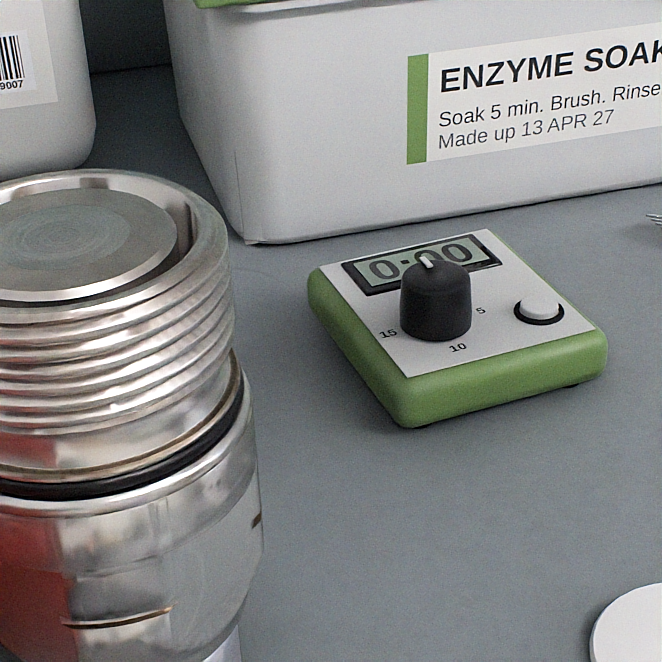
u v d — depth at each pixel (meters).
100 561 0.289
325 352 0.492
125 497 0.282
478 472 0.427
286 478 0.428
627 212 0.580
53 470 0.279
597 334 0.454
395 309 0.470
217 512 0.301
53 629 0.305
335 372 0.480
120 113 0.698
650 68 0.561
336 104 0.529
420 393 0.433
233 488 0.304
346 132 0.538
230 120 0.531
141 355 0.268
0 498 0.283
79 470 0.279
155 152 0.654
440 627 0.369
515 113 0.555
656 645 0.355
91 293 0.268
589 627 0.367
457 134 0.553
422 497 0.418
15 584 0.305
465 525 0.405
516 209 0.586
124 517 0.284
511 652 0.360
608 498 0.414
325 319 0.488
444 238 0.514
